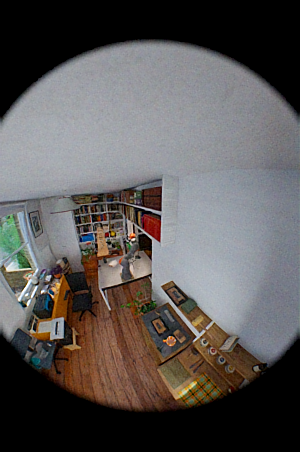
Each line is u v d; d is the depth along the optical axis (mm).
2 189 294
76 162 369
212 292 647
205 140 232
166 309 1184
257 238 371
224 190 513
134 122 176
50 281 1632
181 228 930
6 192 391
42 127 100
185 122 168
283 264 241
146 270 2201
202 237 722
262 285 326
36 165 255
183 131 206
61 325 846
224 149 256
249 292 390
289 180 192
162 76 60
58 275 1852
